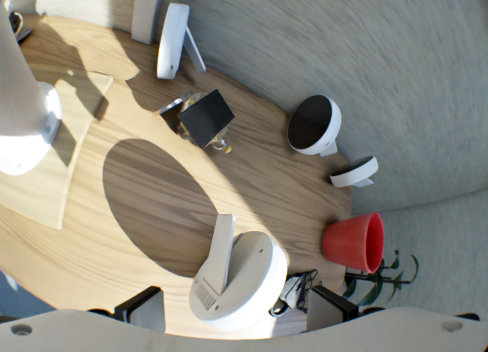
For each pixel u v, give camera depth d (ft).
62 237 0.387
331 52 0.618
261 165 0.858
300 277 0.745
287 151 0.973
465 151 0.606
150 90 0.679
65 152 0.436
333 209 1.064
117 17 0.580
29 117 0.279
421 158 0.962
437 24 0.213
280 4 0.488
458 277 0.694
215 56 0.808
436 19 0.199
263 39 0.664
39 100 0.315
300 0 0.448
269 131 0.945
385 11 0.331
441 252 1.129
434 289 0.966
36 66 0.371
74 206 0.439
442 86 0.425
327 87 0.807
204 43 0.740
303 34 0.586
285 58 0.730
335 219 1.053
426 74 0.445
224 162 0.766
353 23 0.451
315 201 0.989
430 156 0.889
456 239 0.968
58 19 0.444
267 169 0.869
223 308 0.333
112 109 0.581
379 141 1.021
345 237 0.773
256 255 0.440
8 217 0.260
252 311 0.319
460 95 0.370
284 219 0.843
